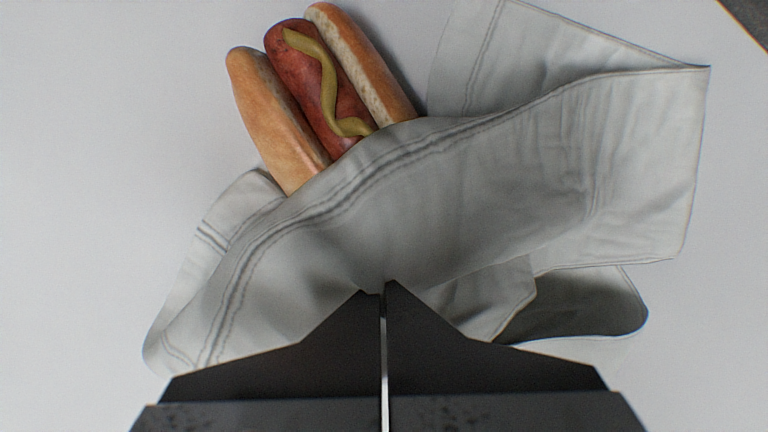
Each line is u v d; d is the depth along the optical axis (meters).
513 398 0.067
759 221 0.233
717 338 0.233
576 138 0.191
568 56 0.214
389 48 0.206
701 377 0.232
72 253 0.192
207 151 0.197
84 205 0.192
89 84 0.190
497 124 0.158
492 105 0.209
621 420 0.063
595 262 0.218
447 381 0.074
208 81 0.196
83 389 0.195
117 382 0.197
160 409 0.066
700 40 0.225
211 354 0.152
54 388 0.194
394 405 0.066
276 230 0.134
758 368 0.236
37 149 0.189
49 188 0.190
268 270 0.131
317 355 0.082
